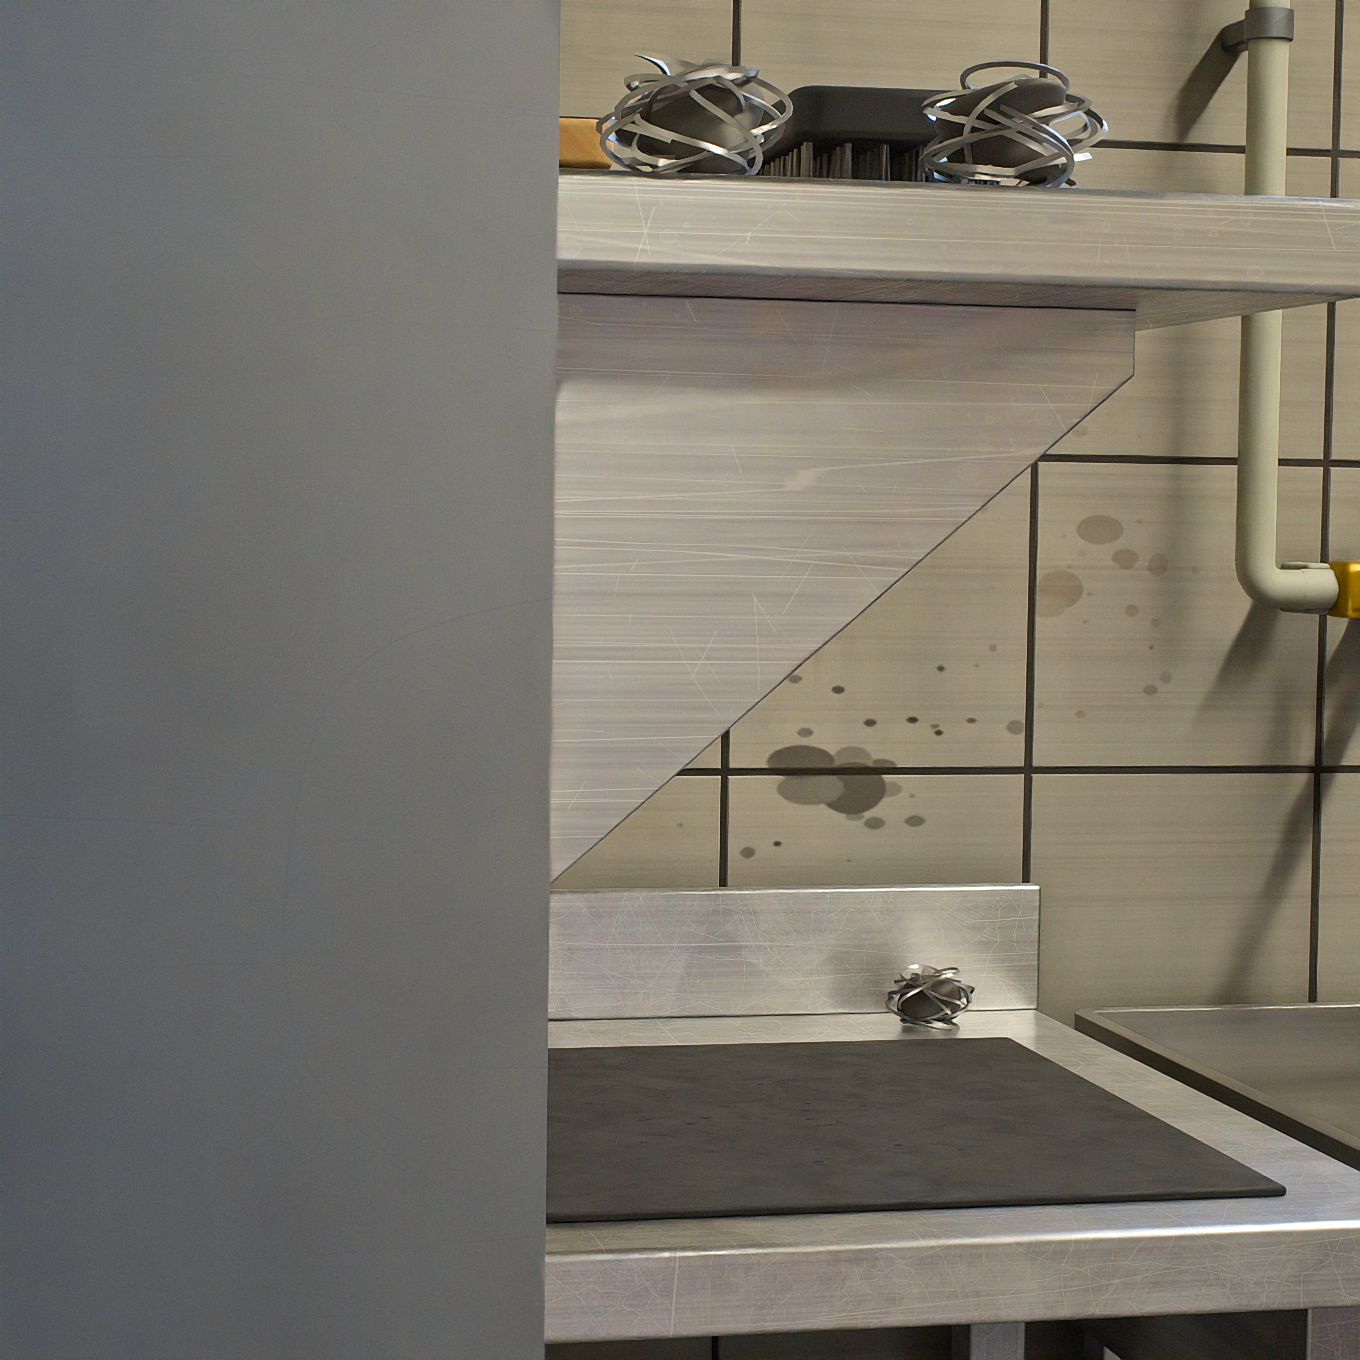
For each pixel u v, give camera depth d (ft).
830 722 6.216
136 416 2.004
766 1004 6.134
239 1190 2.050
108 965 2.022
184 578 2.017
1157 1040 6.302
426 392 2.044
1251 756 6.422
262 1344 2.060
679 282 2.613
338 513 2.036
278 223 2.016
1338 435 6.419
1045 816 6.330
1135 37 6.268
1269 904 6.452
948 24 6.179
